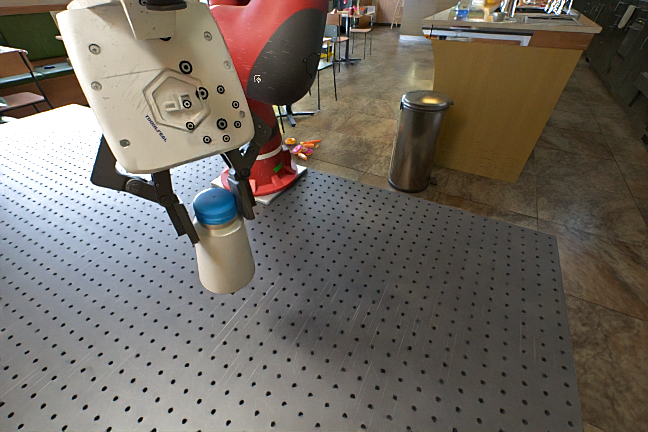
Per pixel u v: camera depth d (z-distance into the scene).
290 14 0.384
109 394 0.382
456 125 2.134
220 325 0.457
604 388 1.085
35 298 0.498
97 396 0.380
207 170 0.829
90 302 0.491
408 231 0.625
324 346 0.430
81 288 0.513
